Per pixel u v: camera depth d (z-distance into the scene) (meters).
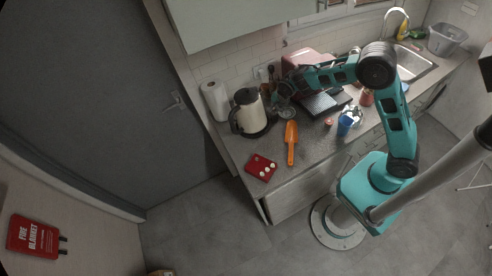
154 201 1.674
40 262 0.570
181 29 0.461
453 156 0.265
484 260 0.915
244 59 0.975
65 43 0.576
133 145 1.128
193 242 1.482
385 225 0.608
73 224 0.911
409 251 1.165
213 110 0.974
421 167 1.559
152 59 0.837
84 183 1.076
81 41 0.610
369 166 0.762
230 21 0.508
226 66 0.955
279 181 0.786
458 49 1.241
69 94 0.717
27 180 0.709
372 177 0.706
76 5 0.512
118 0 0.588
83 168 1.029
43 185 0.811
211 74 0.947
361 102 0.961
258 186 0.785
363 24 1.172
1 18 0.354
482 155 0.210
